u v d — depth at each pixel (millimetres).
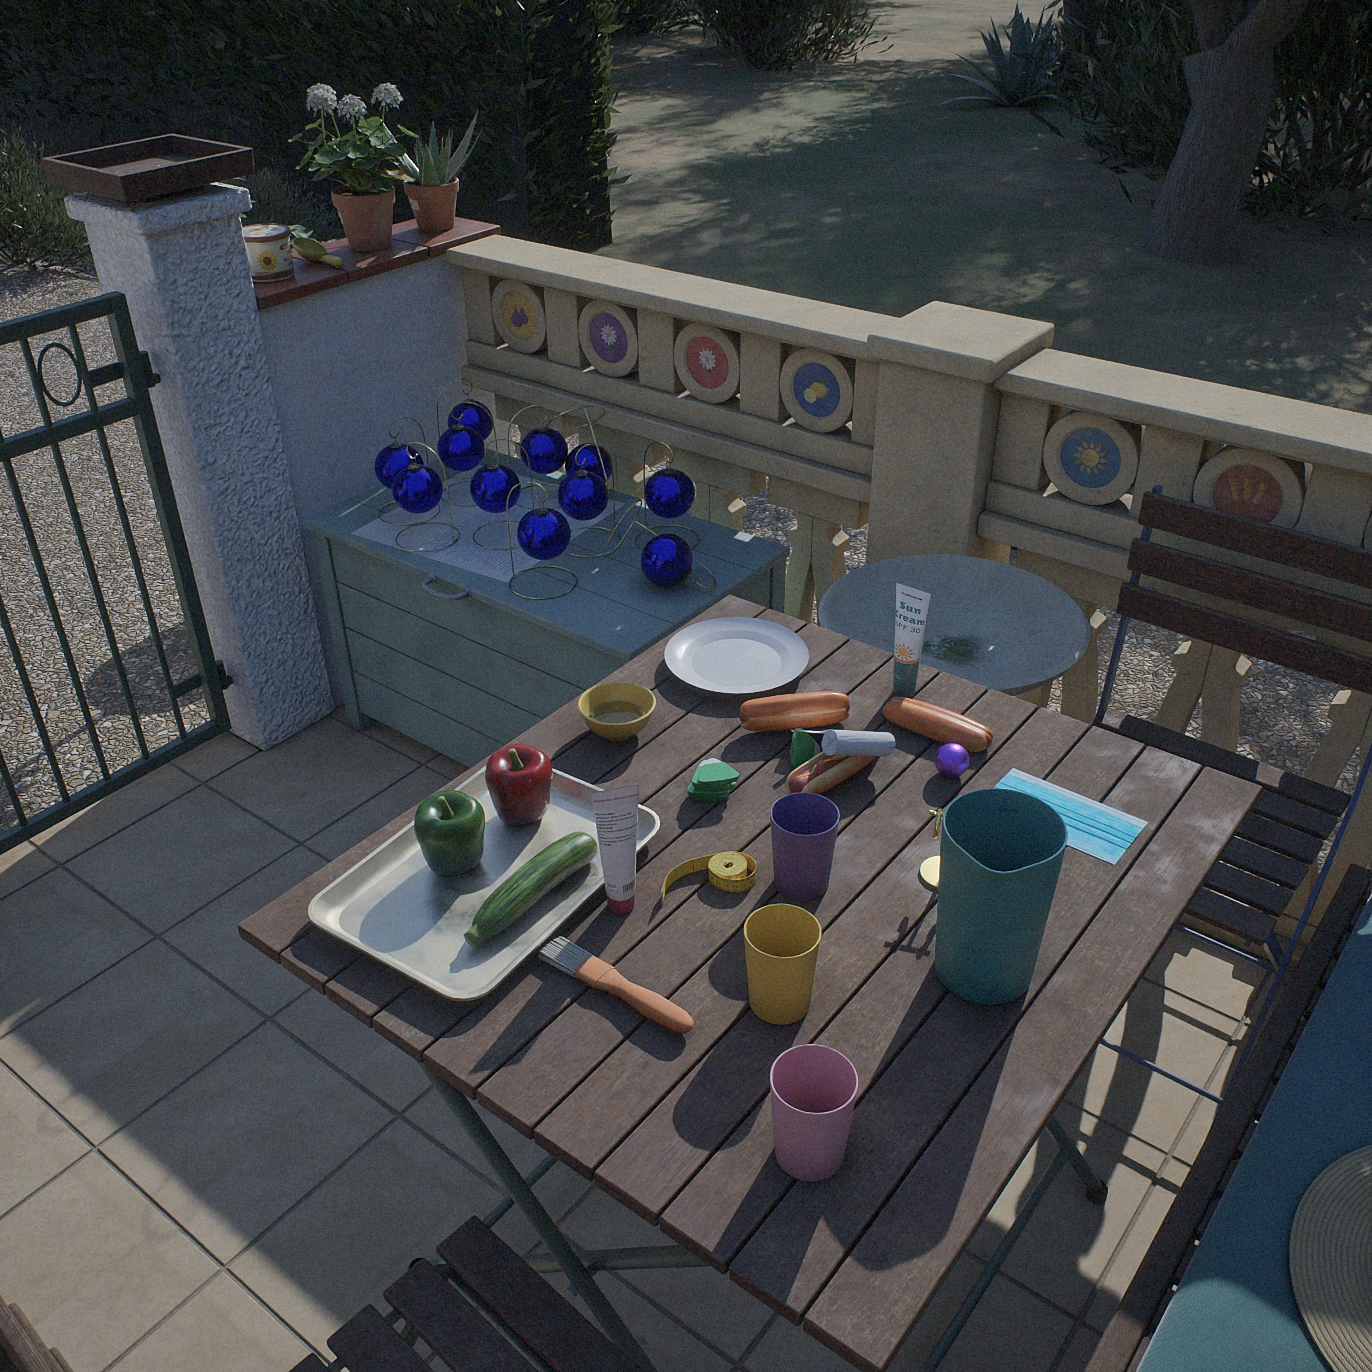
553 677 2477
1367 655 2049
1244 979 2330
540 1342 1308
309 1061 2208
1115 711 2217
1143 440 2116
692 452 2743
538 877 1430
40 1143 2078
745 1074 1252
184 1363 1775
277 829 2729
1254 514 2061
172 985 2359
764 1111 1215
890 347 2233
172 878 2602
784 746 1700
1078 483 2225
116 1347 1795
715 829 1558
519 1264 1380
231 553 2704
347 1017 2289
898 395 2287
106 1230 1946
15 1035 2267
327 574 2803
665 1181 1154
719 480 2730
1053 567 2328
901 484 2365
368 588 2739
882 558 2466
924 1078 1244
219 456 2604
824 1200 1136
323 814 2764
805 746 1657
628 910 1438
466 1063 1268
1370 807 2162
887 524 2424
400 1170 2025
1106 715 2208
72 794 2668
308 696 3002
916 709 1706
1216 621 2034
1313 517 2001
